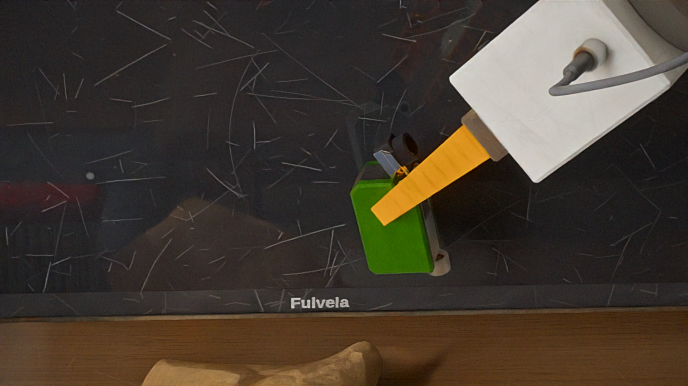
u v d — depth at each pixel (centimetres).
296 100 70.2
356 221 73.8
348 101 70.3
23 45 68.2
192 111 70.3
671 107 71.2
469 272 75.6
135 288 75.3
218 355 82.1
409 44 68.9
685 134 71.9
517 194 73.3
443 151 62.2
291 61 69.2
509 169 72.6
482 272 75.6
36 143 70.9
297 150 71.6
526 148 57.4
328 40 68.7
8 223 73.1
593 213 74.1
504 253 75.1
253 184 72.5
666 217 74.3
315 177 72.4
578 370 80.8
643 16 53.9
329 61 69.2
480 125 58.3
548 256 75.3
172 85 69.6
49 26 67.8
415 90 70.2
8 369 80.8
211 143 71.2
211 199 72.8
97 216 73.1
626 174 73.0
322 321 85.4
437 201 73.4
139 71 69.1
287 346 82.9
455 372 80.6
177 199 72.7
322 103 70.3
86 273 74.7
